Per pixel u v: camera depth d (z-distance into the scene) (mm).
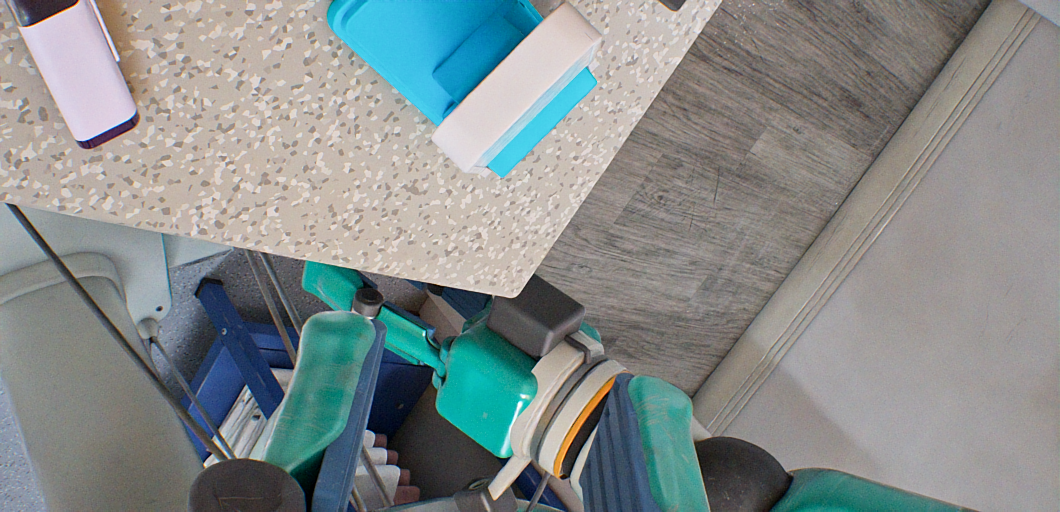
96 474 934
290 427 145
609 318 2288
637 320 2360
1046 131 2285
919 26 2274
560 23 274
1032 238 2274
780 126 2202
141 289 1225
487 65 336
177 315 1584
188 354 1647
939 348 2379
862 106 2344
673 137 2014
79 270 1118
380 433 1862
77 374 1017
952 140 2430
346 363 159
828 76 2188
